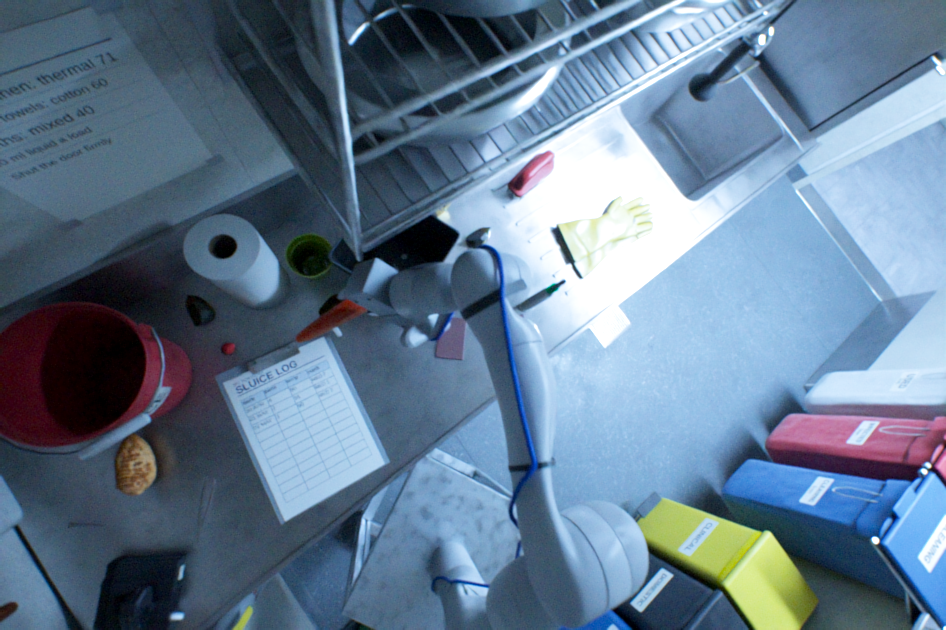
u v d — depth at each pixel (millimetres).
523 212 1023
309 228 900
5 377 582
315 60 295
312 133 504
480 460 1751
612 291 1030
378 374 866
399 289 568
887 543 1086
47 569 685
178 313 809
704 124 1470
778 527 1459
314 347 846
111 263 660
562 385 1902
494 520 1000
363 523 1423
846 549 1247
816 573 1456
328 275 887
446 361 903
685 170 1557
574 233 1020
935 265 2611
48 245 570
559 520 376
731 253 2278
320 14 167
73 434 603
